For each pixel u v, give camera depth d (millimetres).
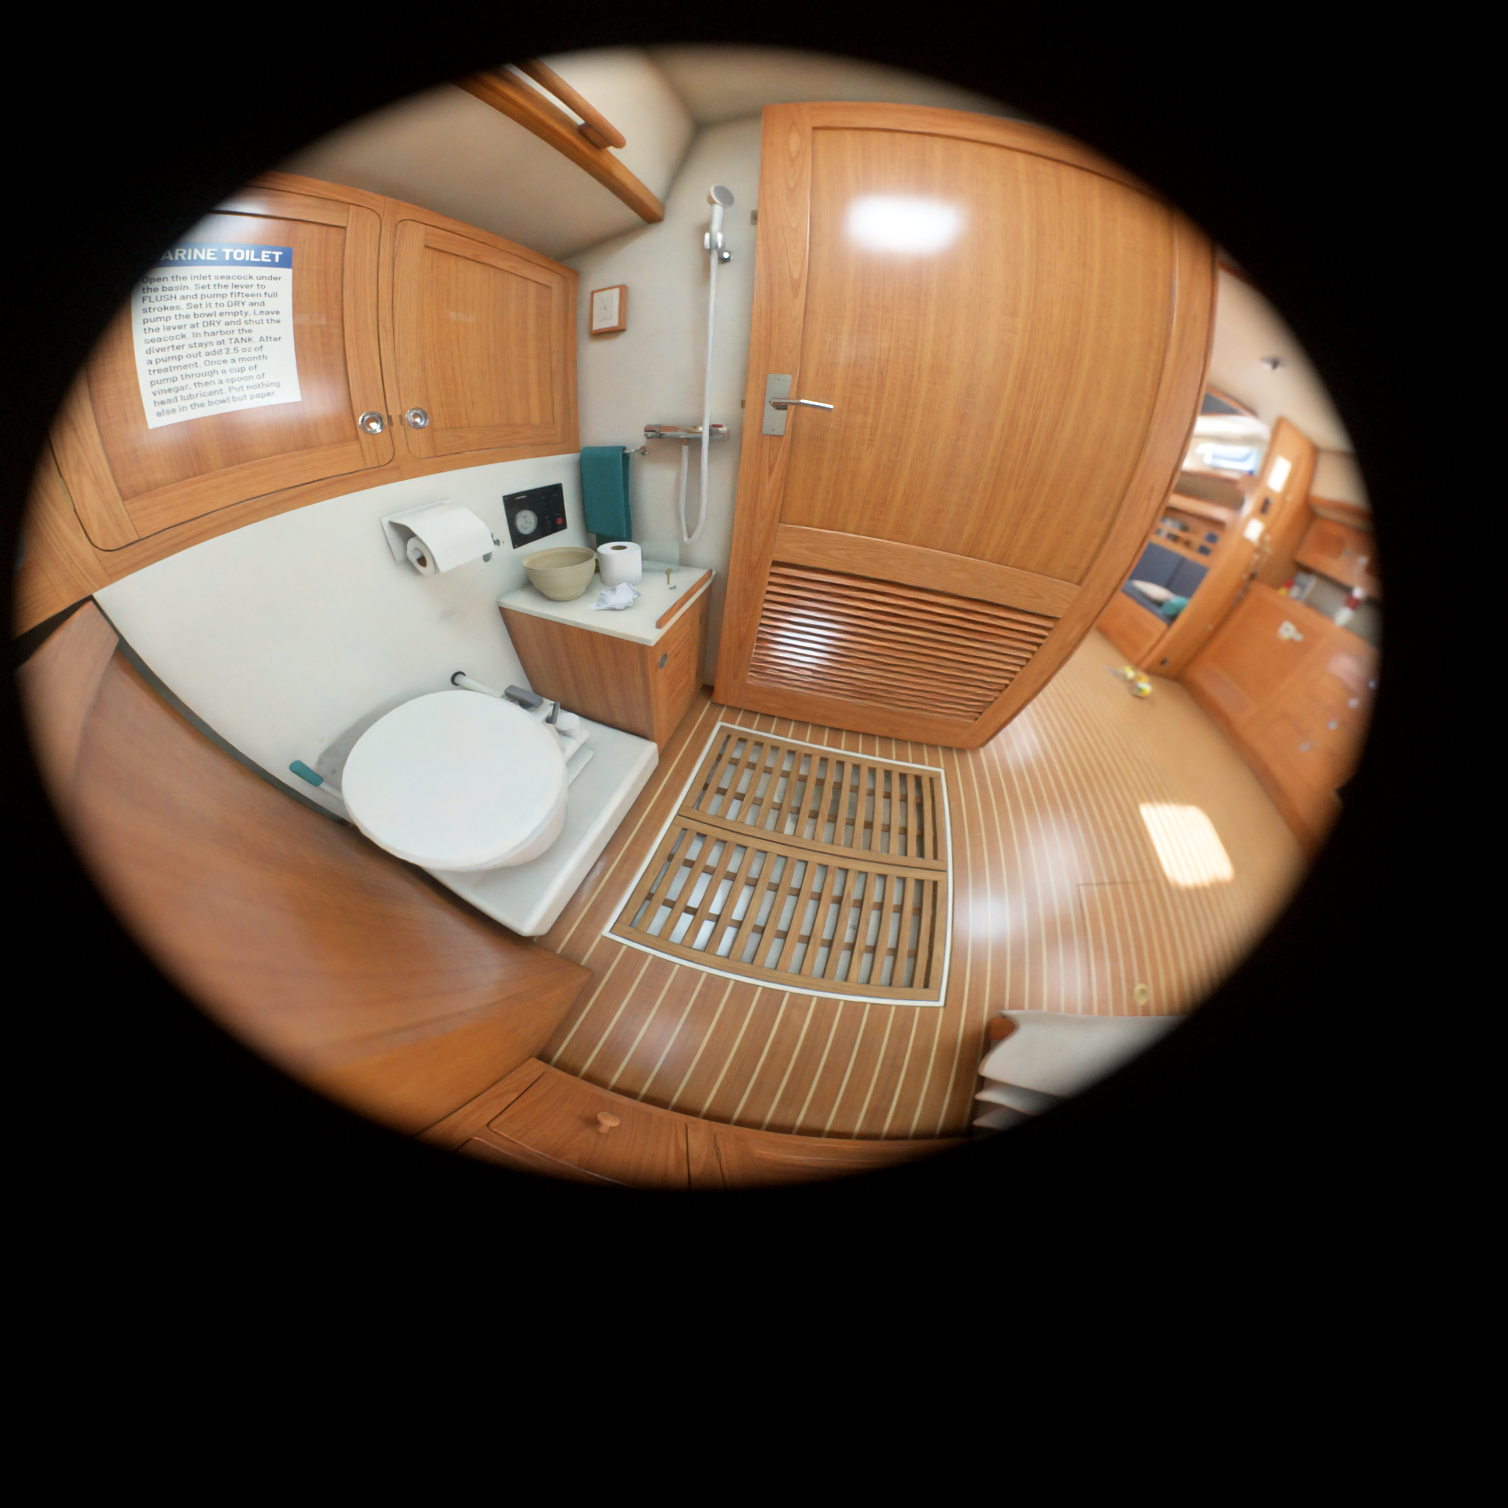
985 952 346
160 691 204
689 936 474
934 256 273
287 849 174
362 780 319
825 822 727
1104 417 324
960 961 345
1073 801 646
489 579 692
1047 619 599
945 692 801
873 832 688
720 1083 177
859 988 341
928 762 874
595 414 748
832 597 762
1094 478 397
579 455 830
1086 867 446
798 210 275
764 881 591
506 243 323
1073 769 753
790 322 435
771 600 831
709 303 461
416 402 392
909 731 922
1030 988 228
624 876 592
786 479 637
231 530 215
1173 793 526
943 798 757
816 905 553
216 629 216
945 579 634
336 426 299
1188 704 901
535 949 377
